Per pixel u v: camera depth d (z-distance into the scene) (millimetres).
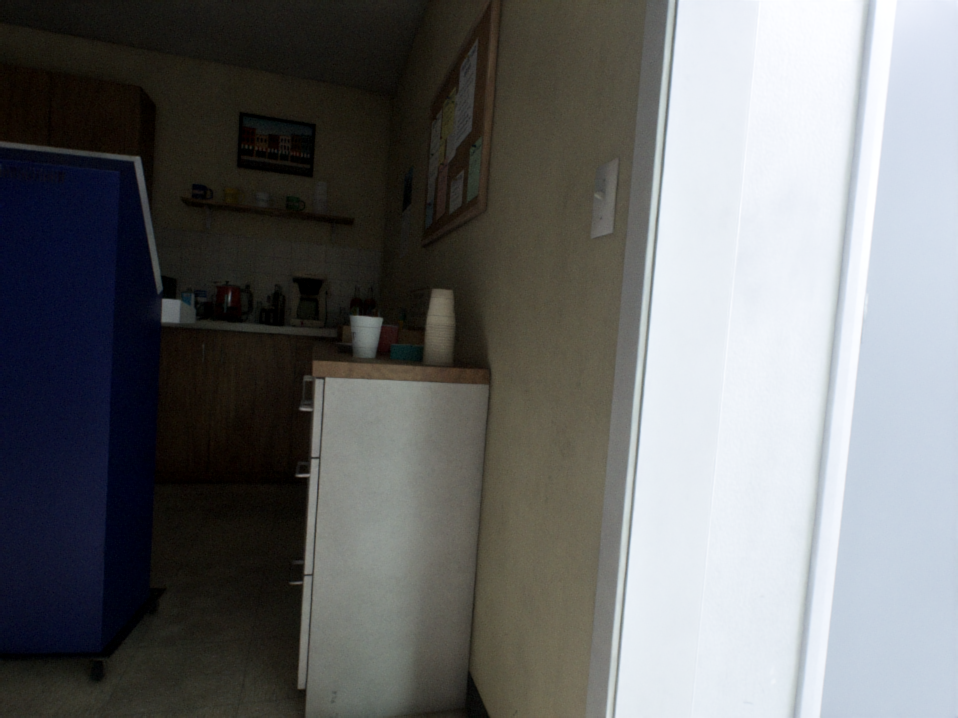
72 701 1425
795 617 1071
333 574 1389
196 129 3602
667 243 783
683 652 838
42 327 1433
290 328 3232
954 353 1137
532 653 1112
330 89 3801
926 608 1165
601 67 969
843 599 1103
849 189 1035
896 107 1054
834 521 1063
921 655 1171
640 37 853
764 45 965
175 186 3592
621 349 832
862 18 1016
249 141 3680
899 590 1141
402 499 1422
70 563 1478
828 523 1058
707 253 801
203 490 3148
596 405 920
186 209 3618
